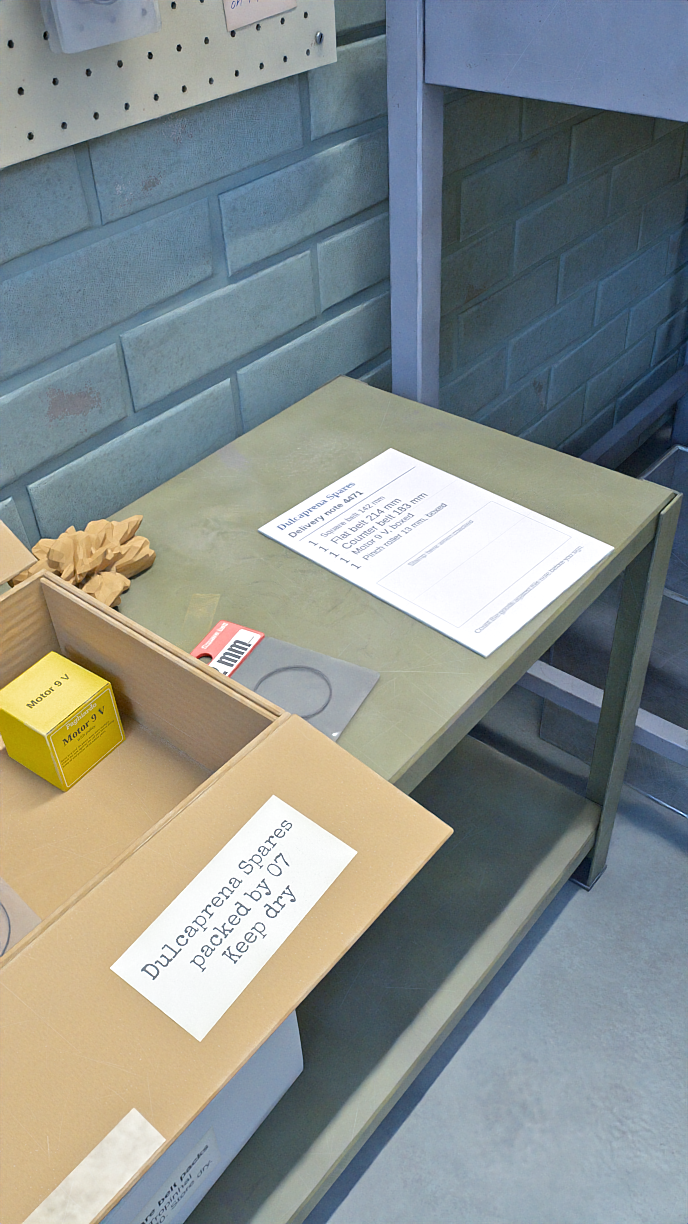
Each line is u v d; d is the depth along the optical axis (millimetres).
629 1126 862
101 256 700
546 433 1386
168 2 626
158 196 715
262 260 825
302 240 852
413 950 895
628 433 1434
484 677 613
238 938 389
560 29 685
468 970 877
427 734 579
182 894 399
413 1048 825
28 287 664
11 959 375
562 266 1236
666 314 1564
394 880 413
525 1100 884
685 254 1532
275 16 697
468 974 874
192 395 827
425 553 707
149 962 379
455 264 1050
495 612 655
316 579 694
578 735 1163
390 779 555
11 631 563
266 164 789
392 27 761
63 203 656
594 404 1476
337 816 431
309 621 660
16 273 655
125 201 695
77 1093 344
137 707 578
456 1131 867
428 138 807
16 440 702
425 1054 826
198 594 687
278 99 767
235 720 498
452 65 752
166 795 547
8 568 557
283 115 778
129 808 541
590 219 1246
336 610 667
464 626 646
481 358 1174
